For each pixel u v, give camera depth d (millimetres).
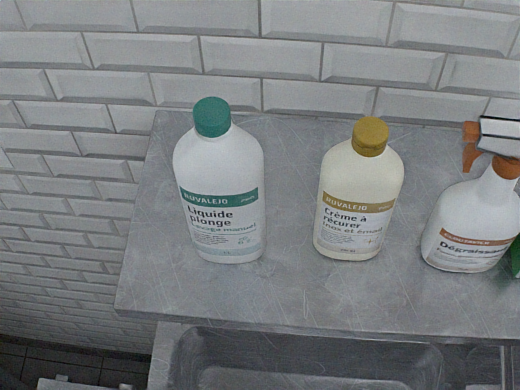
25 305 1803
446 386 1267
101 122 939
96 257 1406
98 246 1350
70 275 1528
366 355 1420
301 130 866
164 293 751
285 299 745
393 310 735
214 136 555
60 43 789
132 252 778
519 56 728
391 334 724
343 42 745
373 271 761
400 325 726
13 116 944
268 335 1355
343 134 862
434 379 1355
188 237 788
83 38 778
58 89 876
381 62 769
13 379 2004
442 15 688
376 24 713
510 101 803
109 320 1824
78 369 2192
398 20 703
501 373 954
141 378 2176
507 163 583
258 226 697
